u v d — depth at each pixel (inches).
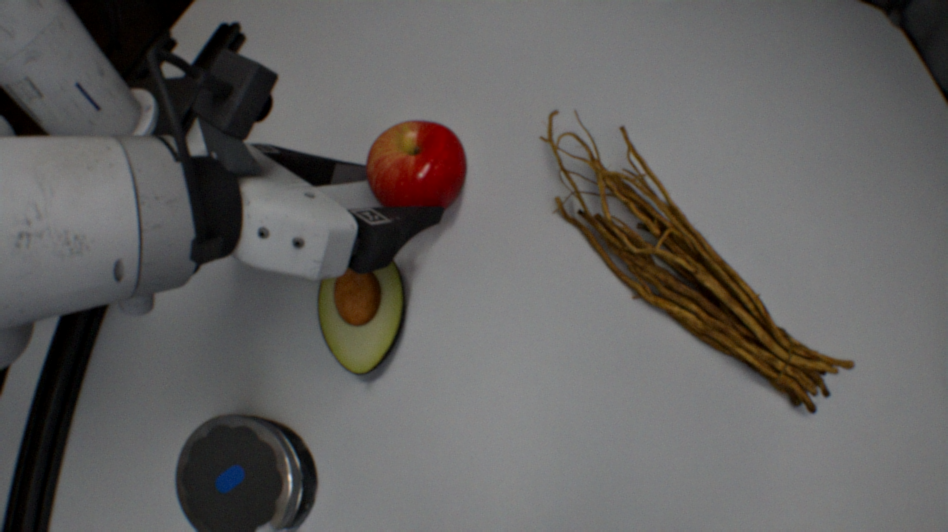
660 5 21.67
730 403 12.65
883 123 19.07
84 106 11.79
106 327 12.80
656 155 16.74
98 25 65.44
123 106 13.54
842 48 21.90
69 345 11.26
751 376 13.03
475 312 13.73
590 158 14.87
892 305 14.27
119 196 5.33
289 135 16.60
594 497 11.44
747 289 12.60
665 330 13.66
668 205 14.26
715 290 12.70
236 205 7.66
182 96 15.75
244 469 9.68
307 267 8.43
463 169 13.53
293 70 18.31
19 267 4.05
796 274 14.71
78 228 4.76
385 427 12.11
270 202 7.79
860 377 12.99
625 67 18.99
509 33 19.68
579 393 12.74
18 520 8.54
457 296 13.93
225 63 7.07
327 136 16.59
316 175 12.52
